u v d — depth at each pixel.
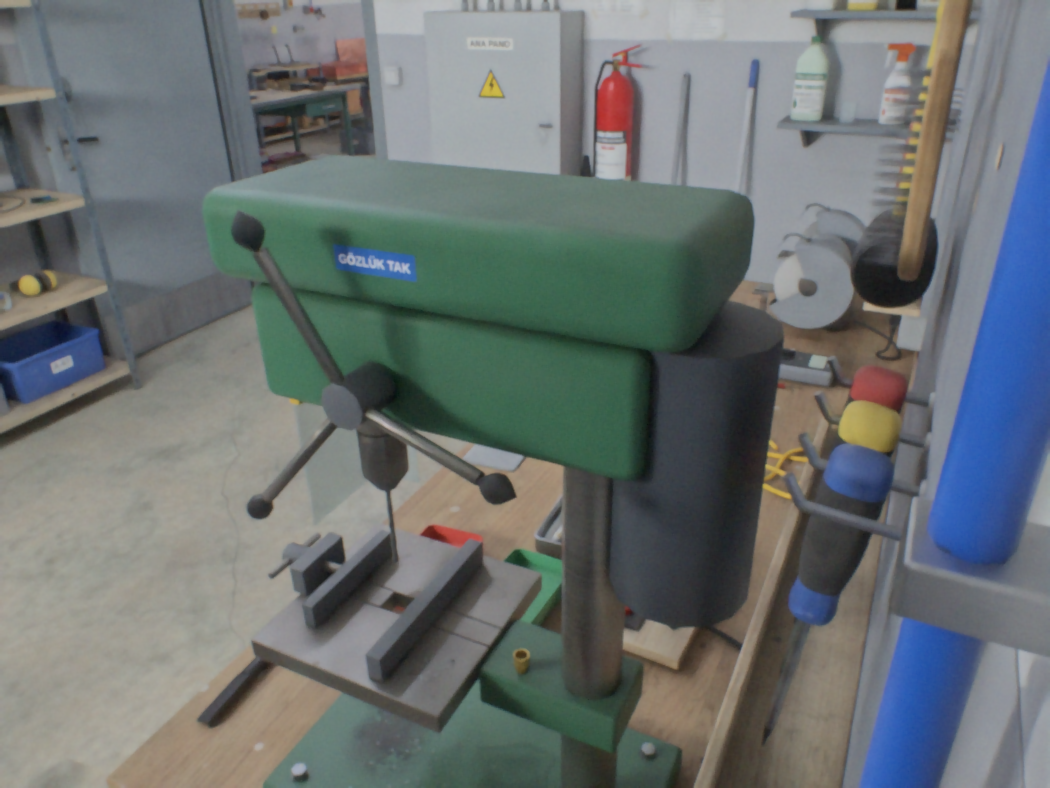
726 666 0.942
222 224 0.533
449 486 1.288
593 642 0.617
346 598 0.748
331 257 0.502
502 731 0.829
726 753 0.589
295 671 0.691
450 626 0.713
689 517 0.498
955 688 0.219
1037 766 0.220
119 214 3.687
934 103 0.453
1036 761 0.222
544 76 3.074
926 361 0.671
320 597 0.713
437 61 3.246
